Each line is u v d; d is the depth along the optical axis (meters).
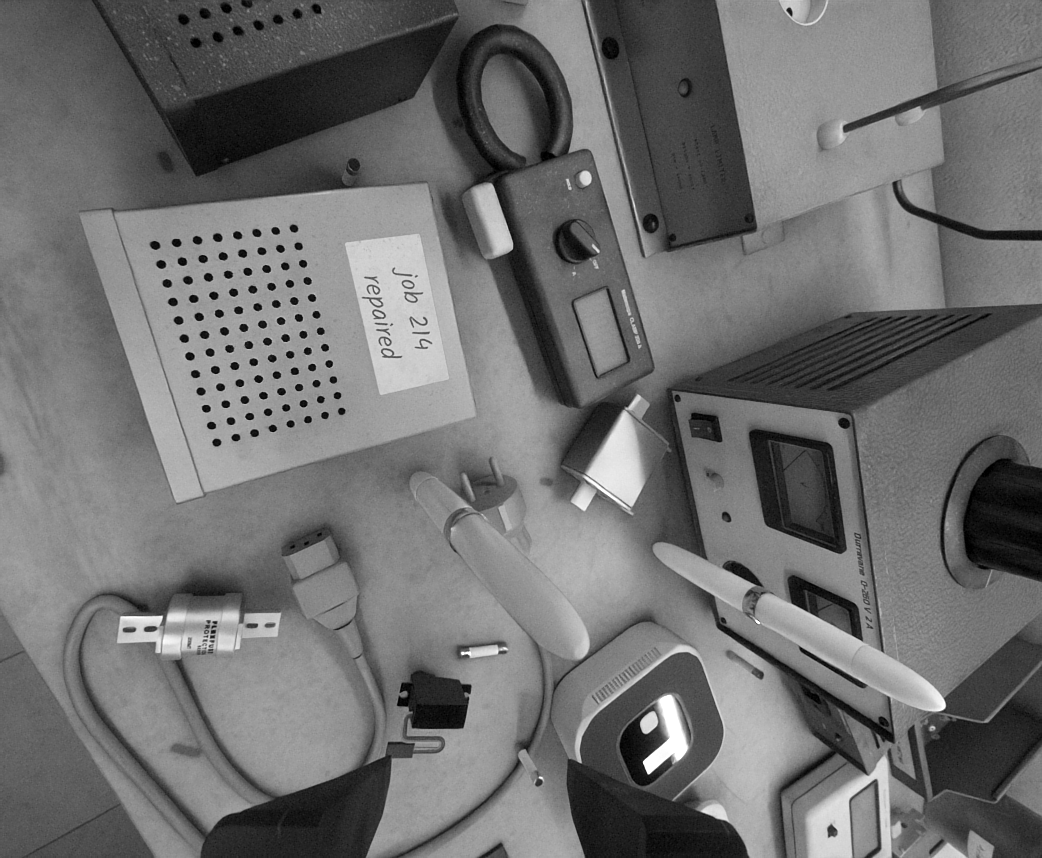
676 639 0.364
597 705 0.336
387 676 0.316
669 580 0.398
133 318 0.200
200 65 0.178
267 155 0.262
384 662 0.314
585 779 0.195
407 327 0.242
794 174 0.300
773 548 0.330
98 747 0.260
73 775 0.921
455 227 0.304
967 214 0.464
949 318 0.348
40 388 0.236
